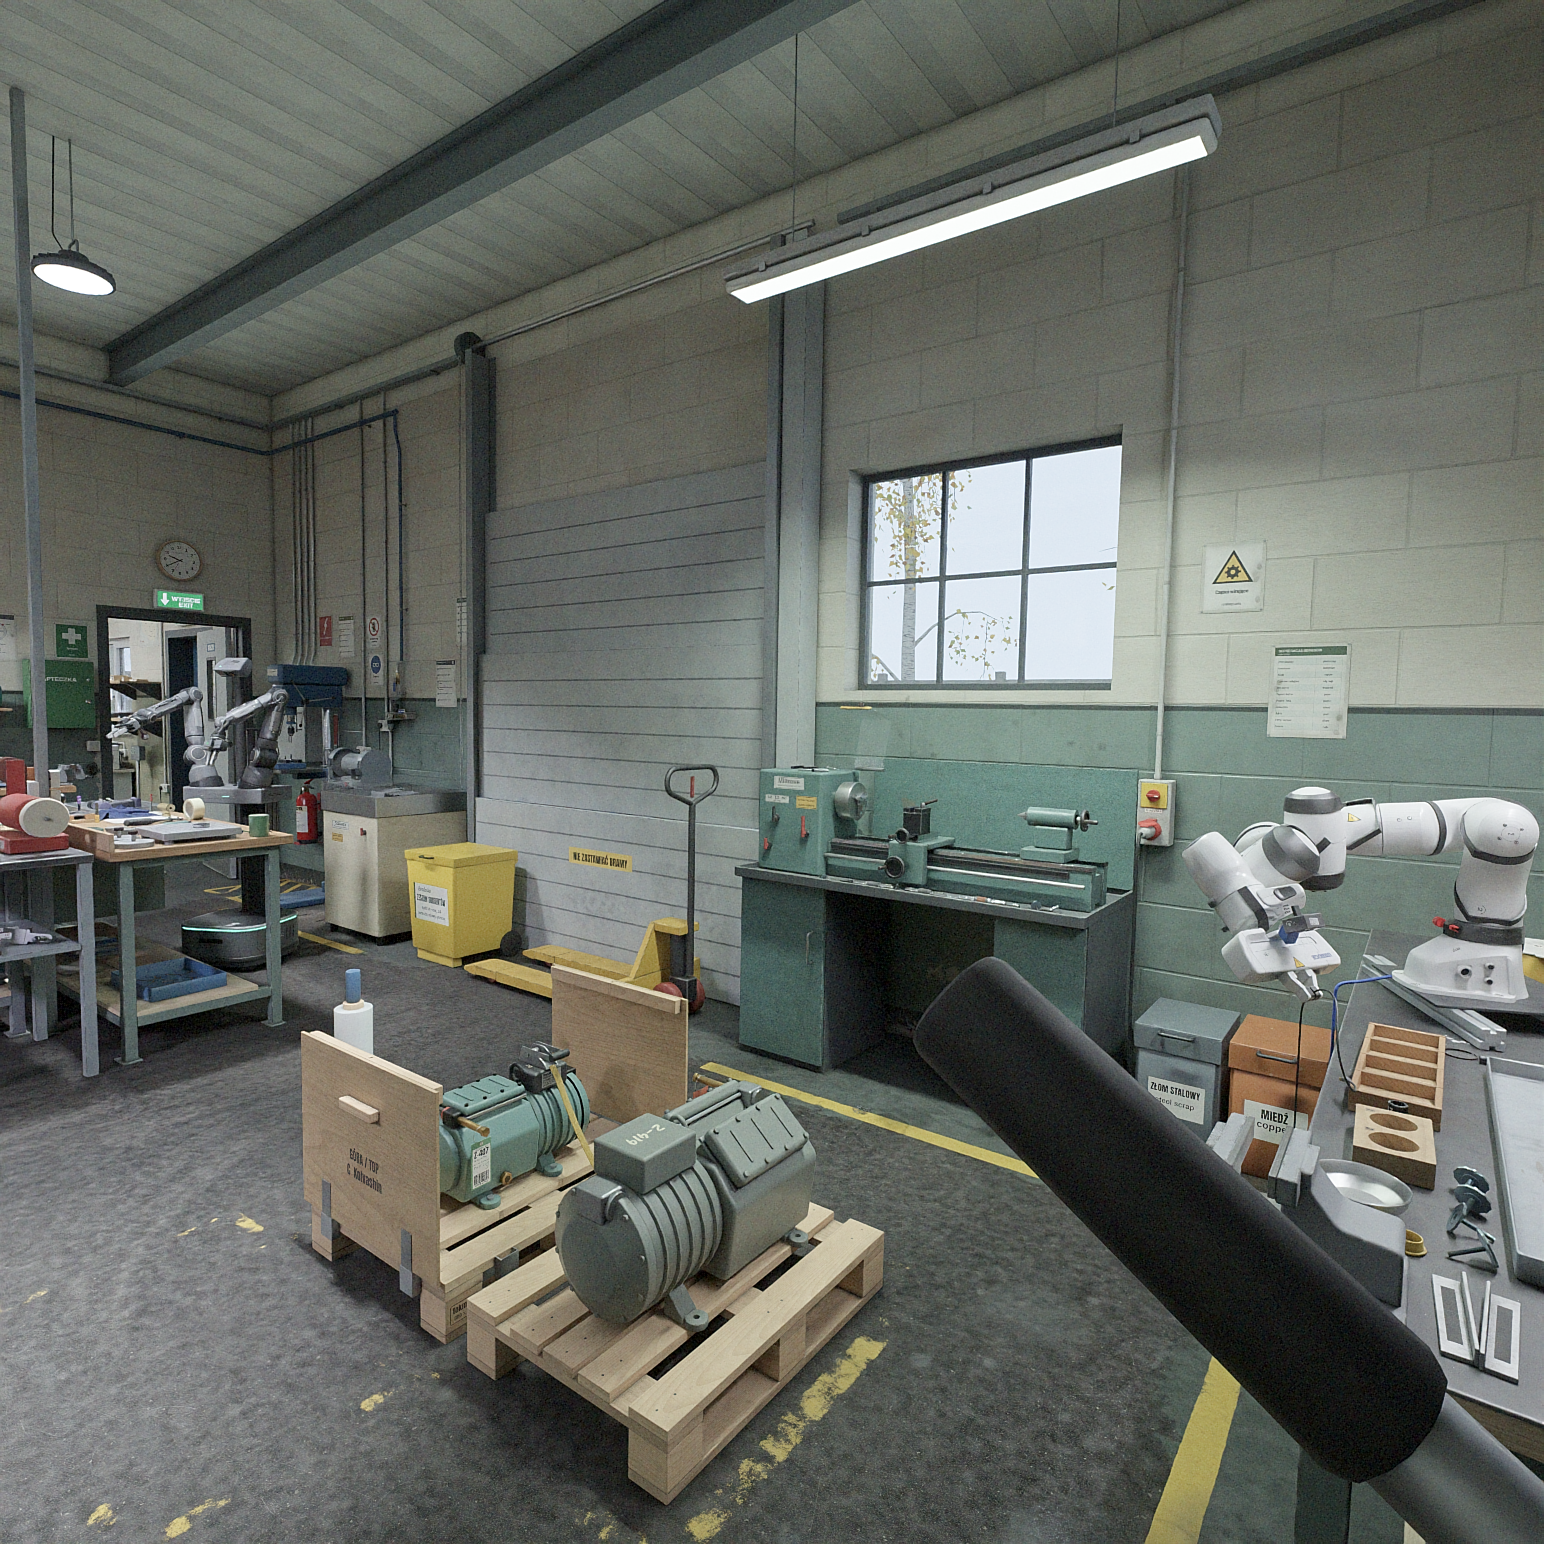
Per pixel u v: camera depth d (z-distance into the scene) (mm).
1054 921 2968
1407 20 2799
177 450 6740
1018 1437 1813
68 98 3690
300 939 5541
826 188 4108
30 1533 1567
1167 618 3291
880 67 3432
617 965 4801
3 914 3852
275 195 4373
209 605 6972
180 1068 3563
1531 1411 773
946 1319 2163
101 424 6354
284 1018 4148
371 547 6475
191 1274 2283
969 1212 2631
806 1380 1958
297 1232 2473
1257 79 3068
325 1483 1678
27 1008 4222
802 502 4084
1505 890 1775
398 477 6139
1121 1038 3376
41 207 4514
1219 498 3206
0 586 5958
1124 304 3367
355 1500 1643
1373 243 2908
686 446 4672
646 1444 1667
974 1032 197
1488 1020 1666
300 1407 1858
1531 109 2667
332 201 4416
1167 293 3278
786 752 4195
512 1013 4270
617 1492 1670
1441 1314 891
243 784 4846
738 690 4406
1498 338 2735
